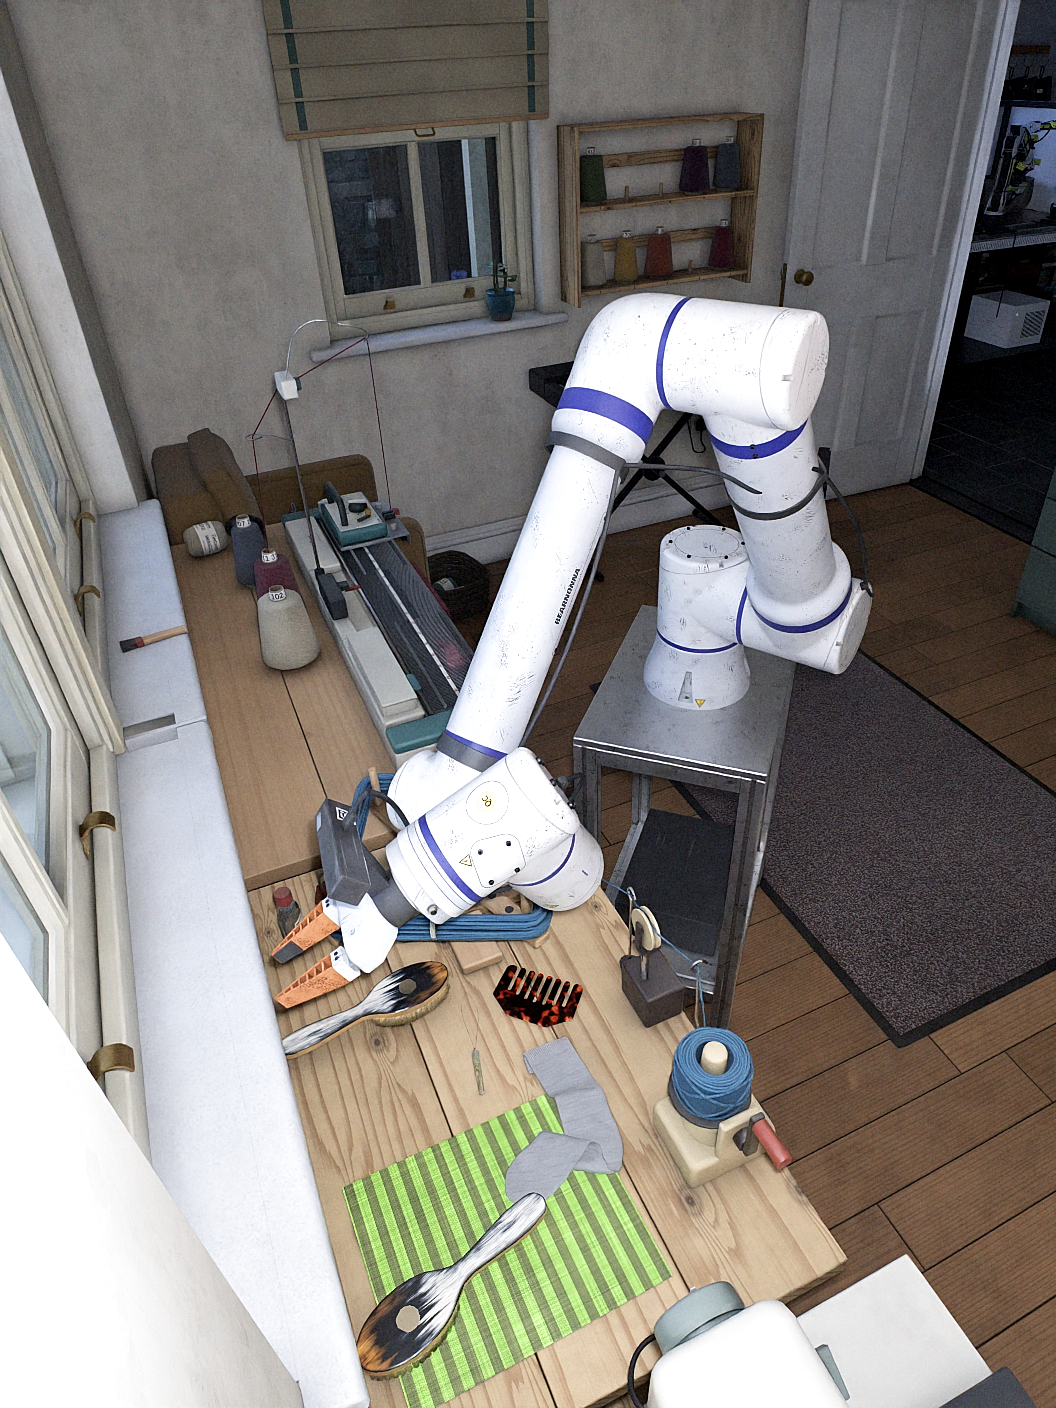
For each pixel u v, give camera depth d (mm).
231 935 997
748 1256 915
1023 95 5716
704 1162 949
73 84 2361
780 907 2189
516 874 849
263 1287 704
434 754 1031
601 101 2933
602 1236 936
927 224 3479
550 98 2865
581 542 985
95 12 2296
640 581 3540
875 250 3445
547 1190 975
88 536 1732
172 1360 369
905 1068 1833
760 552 1208
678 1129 978
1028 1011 1923
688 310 926
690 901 1898
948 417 4894
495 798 817
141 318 2737
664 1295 889
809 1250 916
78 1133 344
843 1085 1810
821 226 3318
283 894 1196
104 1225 340
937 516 3901
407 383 3190
